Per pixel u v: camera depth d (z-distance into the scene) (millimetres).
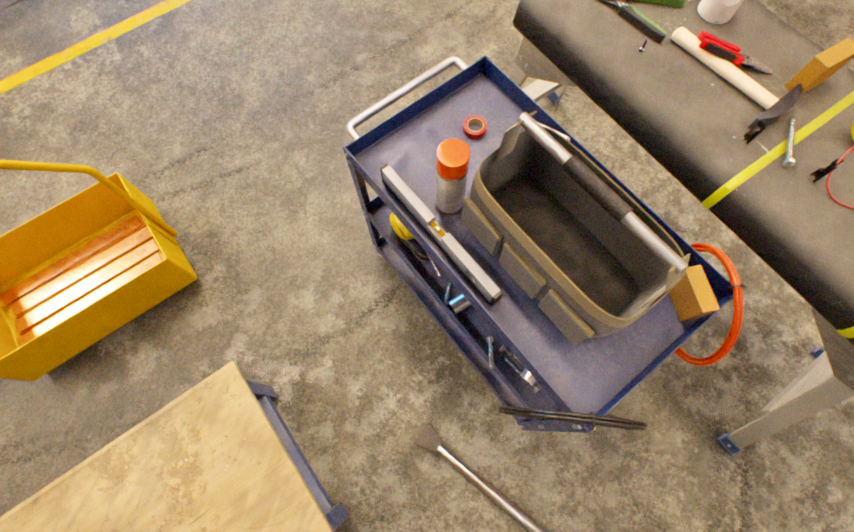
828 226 850
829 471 1402
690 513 1367
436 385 1504
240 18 2065
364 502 1388
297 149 1823
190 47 2010
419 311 1590
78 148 1837
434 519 1370
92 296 1544
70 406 1494
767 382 1494
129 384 1516
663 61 985
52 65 1984
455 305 1204
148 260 1586
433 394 1494
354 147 1044
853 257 828
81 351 1556
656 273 874
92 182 1782
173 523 1038
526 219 1002
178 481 1068
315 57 1982
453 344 1549
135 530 1034
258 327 1577
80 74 1966
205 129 1861
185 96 1919
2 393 1511
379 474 1414
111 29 2051
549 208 1010
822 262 833
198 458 1084
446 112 1112
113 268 1578
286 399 1494
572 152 871
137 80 1951
